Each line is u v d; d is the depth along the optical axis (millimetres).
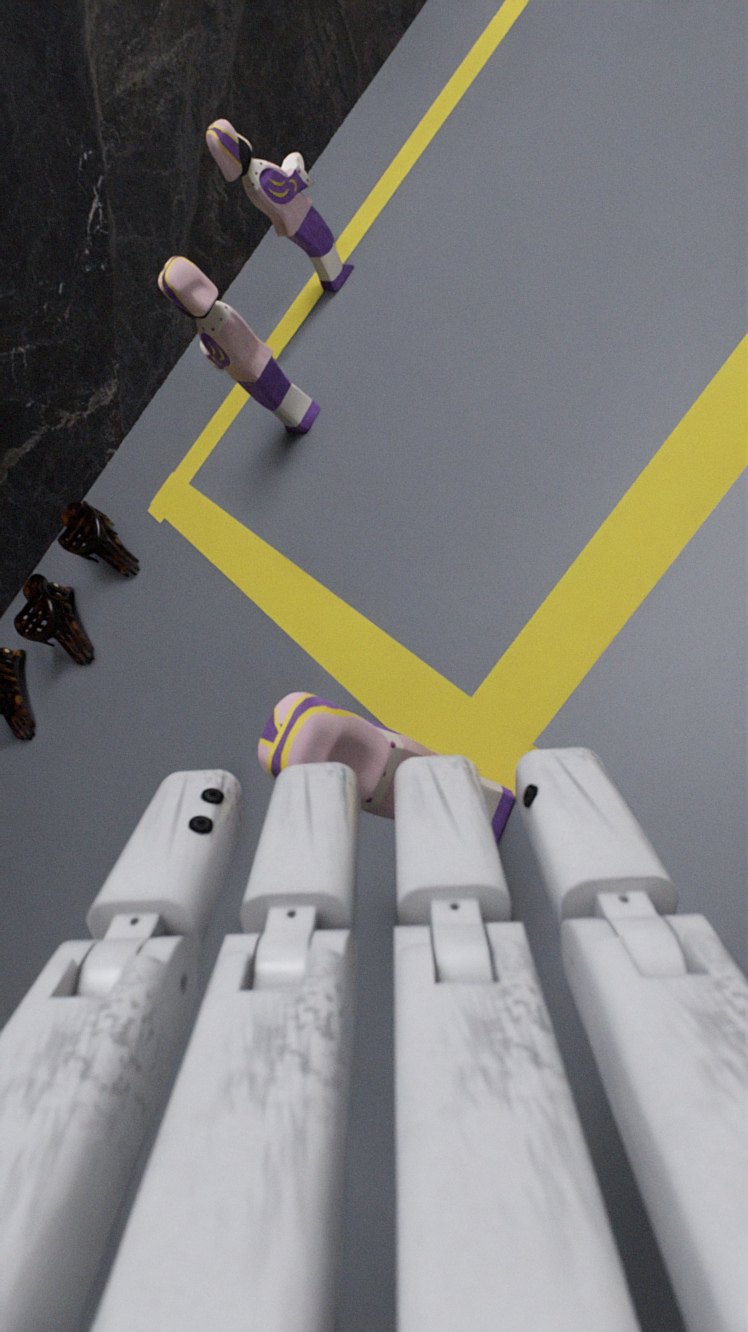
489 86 434
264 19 505
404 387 355
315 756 126
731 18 310
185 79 494
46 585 467
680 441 234
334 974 60
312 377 424
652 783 194
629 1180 160
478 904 69
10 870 409
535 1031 51
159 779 350
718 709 191
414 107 496
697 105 301
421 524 302
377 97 551
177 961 66
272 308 509
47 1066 52
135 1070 55
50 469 573
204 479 462
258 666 336
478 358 325
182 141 512
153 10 463
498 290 338
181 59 486
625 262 288
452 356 339
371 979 225
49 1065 52
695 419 234
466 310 348
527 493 270
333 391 400
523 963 59
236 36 500
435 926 67
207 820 85
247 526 399
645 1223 155
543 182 352
